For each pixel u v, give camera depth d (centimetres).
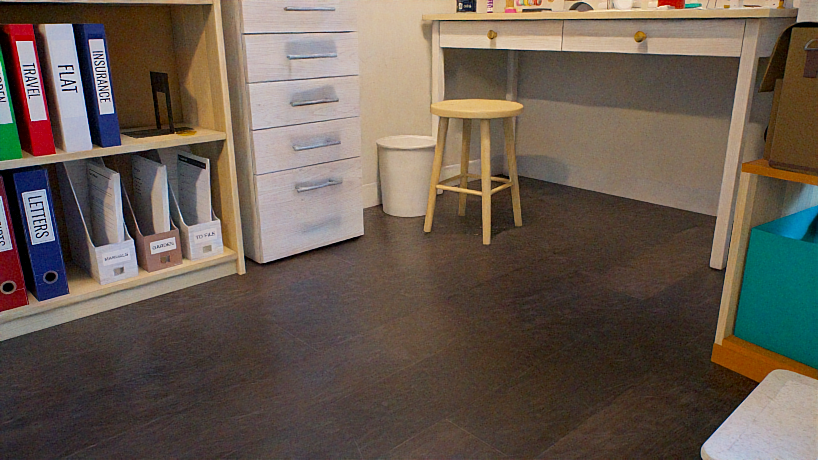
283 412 123.4
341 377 135.3
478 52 284.5
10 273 150.6
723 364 138.3
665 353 144.0
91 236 184.7
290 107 190.0
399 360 142.0
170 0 159.5
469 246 213.0
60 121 150.5
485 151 207.7
